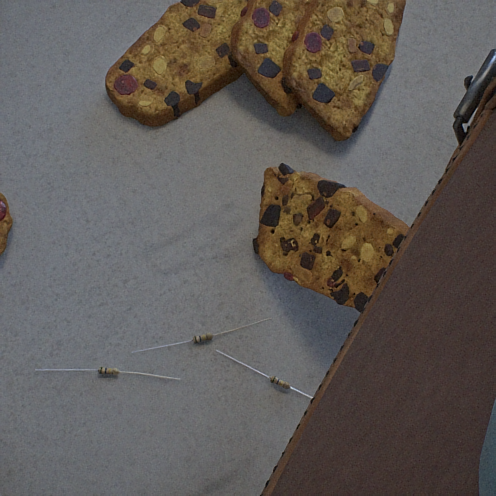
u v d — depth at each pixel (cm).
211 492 43.9
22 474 44.2
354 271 42.5
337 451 24.5
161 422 44.8
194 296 46.5
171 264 47.0
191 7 50.0
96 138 48.9
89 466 44.3
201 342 45.9
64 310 46.4
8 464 44.4
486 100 34.8
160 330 46.1
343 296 42.6
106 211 47.8
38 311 46.4
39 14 50.9
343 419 25.5
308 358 45.6
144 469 44.2
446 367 21.3
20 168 48.5
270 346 45.8
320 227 44.2
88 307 46.4
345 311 46.3
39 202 47.9
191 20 49.8
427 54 50.1
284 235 45.5
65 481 44.1
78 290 46.6
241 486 44.0
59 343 45.9
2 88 49.7
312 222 44.6
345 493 22.3
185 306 46.4
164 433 44.7
